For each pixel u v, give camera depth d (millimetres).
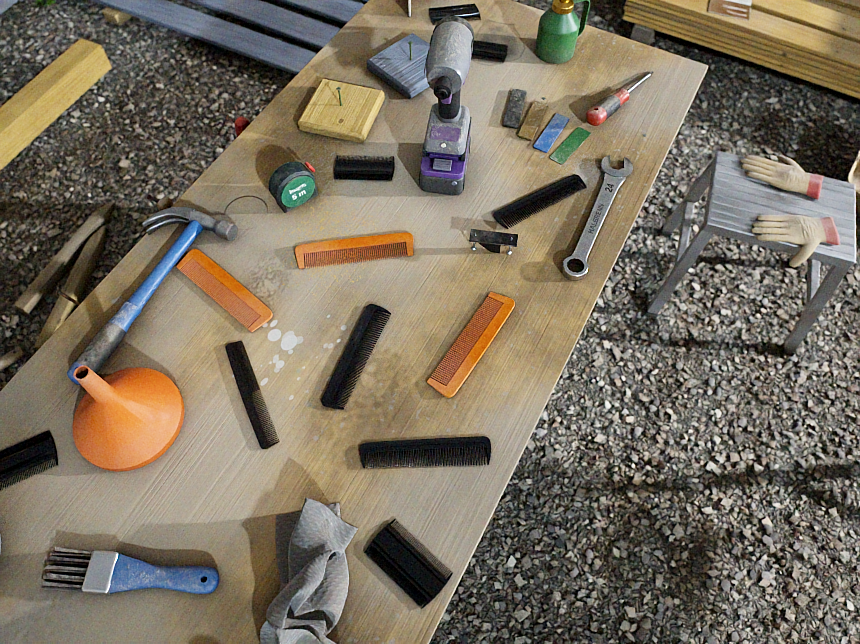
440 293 1015
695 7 2359
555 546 1599
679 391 1805
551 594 1538
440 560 818
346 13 2528
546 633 1500
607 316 1926
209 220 1054
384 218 1089
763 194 1642
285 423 908
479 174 1138
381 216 1091
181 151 2249
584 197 1113
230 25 2492
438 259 1047
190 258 1040
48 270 1953
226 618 782
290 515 844
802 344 1878
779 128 2321
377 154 1161
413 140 1178
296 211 1096
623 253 2038
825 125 2328
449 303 1006
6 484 862
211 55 2508
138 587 787
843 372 1836
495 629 1503
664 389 1804
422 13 1363
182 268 1033
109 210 2087
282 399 926
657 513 1638
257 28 2578
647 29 2473
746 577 1559
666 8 2388
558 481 1679
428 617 784
